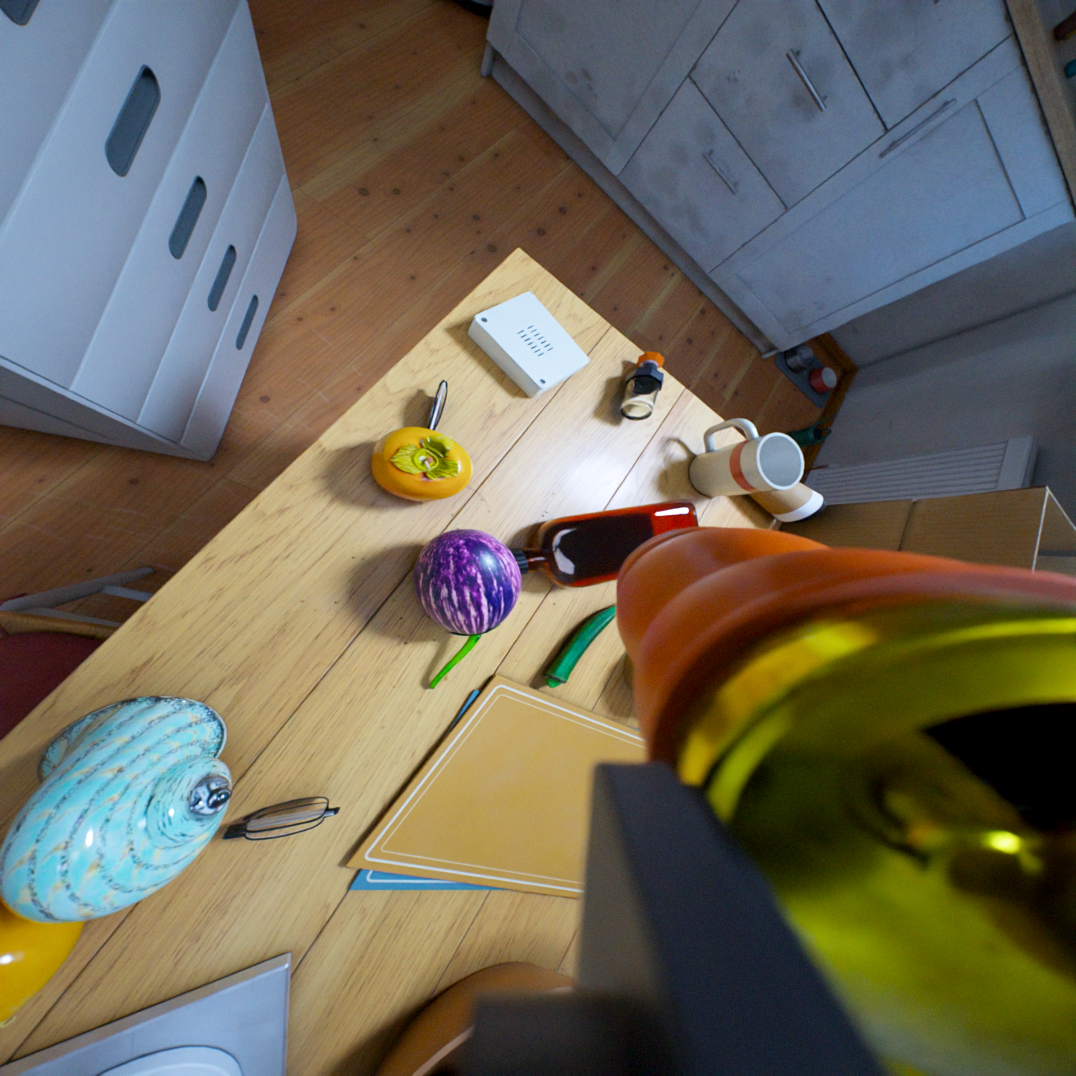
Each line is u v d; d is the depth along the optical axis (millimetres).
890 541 416
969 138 896
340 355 948
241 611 266
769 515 535
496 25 1012
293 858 276
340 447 296
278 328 891
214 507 831
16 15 294
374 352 984
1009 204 971
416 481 268
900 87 860
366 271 980
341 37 967
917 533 400
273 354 886
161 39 414
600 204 1323
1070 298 1371
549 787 360
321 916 283
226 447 843
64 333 404
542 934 363
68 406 474
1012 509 348
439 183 1071
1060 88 780
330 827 287
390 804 306
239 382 835
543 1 945
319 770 284
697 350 1523
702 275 1479
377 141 999
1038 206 951
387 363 998
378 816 302
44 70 318
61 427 603
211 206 574
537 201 1211
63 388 431
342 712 292
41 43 311
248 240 703
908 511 421
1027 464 1065
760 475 383
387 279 1002
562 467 385
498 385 356
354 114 976
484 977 322
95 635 430
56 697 225
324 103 946
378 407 309
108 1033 225
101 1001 231
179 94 458
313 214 929
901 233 1106
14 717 382
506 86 1157
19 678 385
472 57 1124
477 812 329
